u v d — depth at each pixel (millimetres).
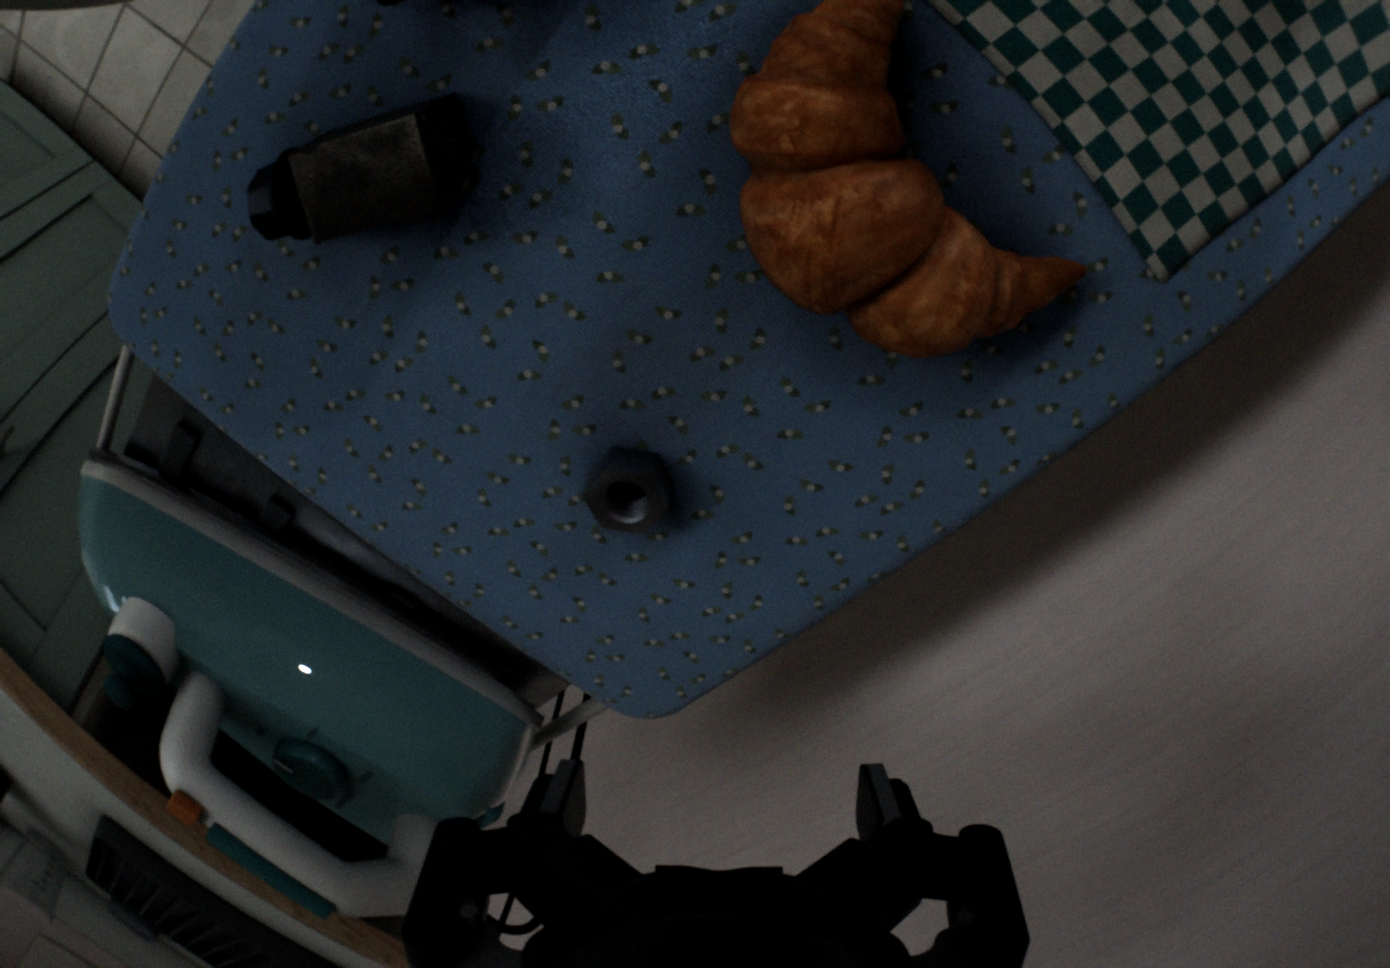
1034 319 302
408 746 396
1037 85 247
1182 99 237
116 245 1020
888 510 362
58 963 828
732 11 246
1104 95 244
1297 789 311
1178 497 504
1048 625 537
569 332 324
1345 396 407
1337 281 448
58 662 682
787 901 172
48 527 753
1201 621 434
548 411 346
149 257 310
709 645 419
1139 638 467
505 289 315
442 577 408
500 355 332
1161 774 397
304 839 359
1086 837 411
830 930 173
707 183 285
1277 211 255
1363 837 253
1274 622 386
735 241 297
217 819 332
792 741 674
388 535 395
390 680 404
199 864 697
